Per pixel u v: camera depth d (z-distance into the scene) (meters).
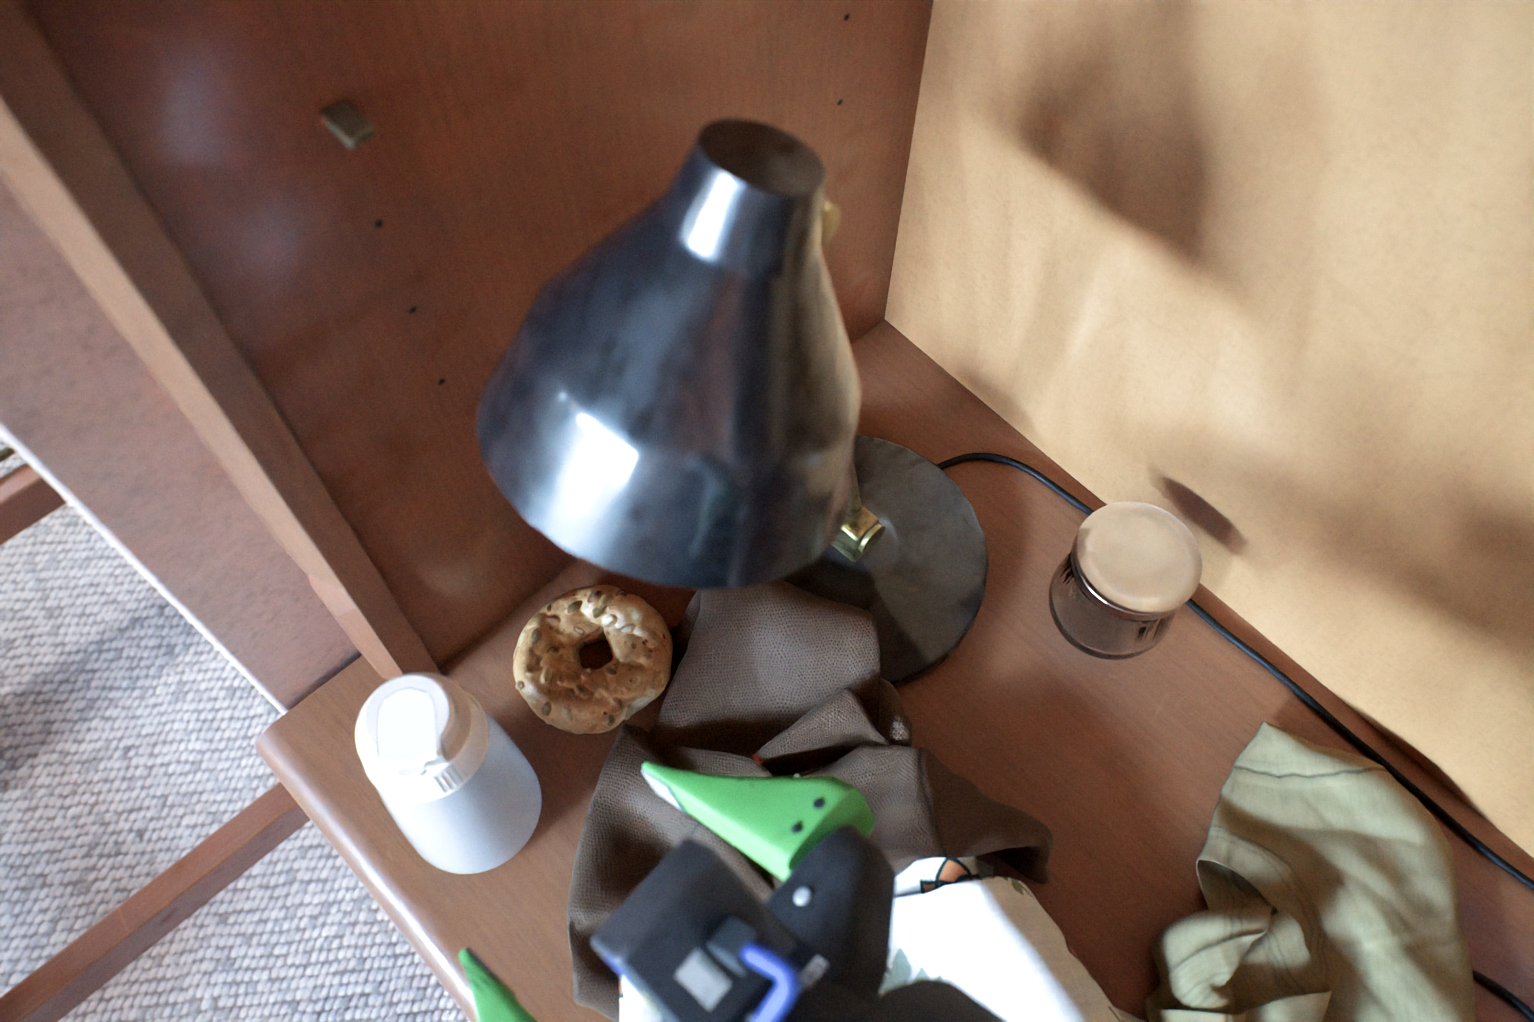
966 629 0.740
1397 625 0.663
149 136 0.374
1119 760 0.721
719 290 0.386
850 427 0.434
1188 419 0.682
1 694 1.526
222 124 0.388
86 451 0.494
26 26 0.324
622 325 0.394
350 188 0.440
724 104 0.561
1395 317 0.540
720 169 0.374
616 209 0.556
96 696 1.527
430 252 0.491
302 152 0.416
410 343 0.519
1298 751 0.709
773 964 0.342
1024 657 0.747
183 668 1.544
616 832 0.679
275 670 0.694
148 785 1.481
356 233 0.457
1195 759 0.722
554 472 0.410
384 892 0.683
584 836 0.678
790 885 0.452
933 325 0.813
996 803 0.686
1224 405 0.654
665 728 0.710
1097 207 0.632
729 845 0.664
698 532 0.411
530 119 0.480
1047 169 0.641
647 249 0.393
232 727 1.513
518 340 0.428
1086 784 0.714
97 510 0.520
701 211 0.380
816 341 0.408
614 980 0.642
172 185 0.390
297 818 1.318
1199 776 0.718
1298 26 0.488
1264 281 0.581
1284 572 0.704
